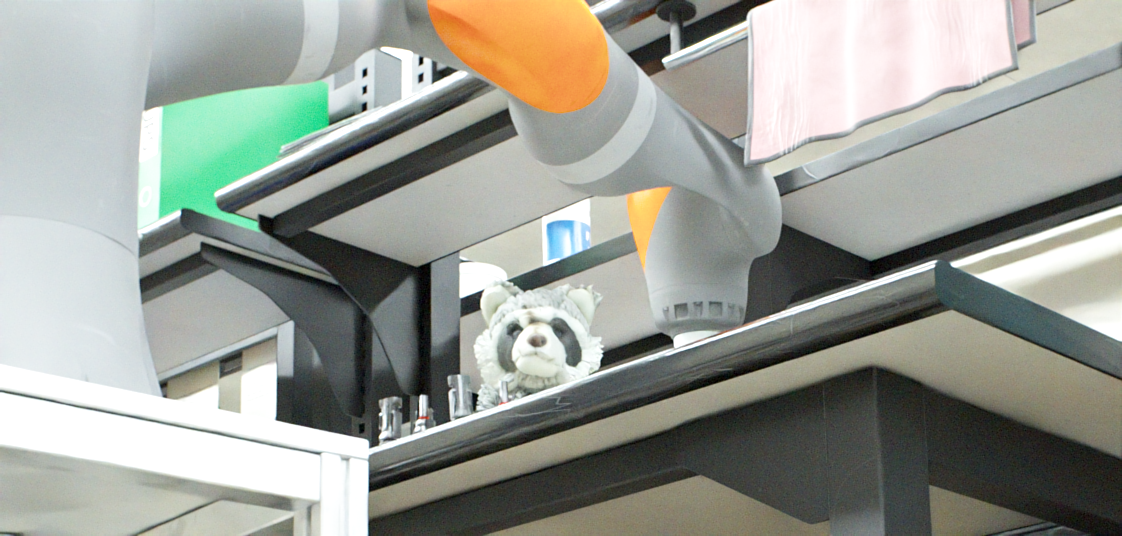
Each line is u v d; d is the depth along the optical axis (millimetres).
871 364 1557
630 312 2872
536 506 1773
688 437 1663
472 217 2582
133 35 1607
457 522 1836
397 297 2692
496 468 1784
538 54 1887
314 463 1543
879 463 1530
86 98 1574
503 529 1835
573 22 1899
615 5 2110
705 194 2129
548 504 1765
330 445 1553
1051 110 2312
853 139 6218
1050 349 1535
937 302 1434
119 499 1650
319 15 1768
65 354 1513
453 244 2662
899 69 1868
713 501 1911
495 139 2318
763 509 1945
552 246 2925
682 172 2106
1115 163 2455
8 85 1552
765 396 1621
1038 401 1659
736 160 2150
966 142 2384
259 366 3206
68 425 1413
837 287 2748
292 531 1616
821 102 1927
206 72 1755
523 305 1985
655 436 1695
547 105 1954
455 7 1861
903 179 2477
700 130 2125
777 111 1961
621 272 2729
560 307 1993
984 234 2604
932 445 1594
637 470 1701
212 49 1745
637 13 2099
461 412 1815
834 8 1941
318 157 2406
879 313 1461
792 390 1609
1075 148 2410
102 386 1436
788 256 2586
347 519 1555
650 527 1993
